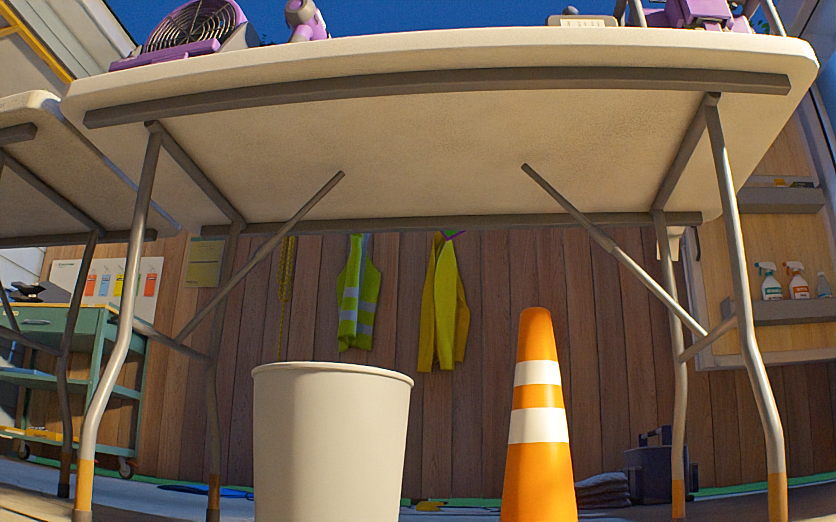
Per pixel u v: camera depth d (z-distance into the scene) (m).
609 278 2.947
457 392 2.830
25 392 2.999
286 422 0.734
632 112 0.919
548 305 2.934
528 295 2.964
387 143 1.037
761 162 2.462
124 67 0.982
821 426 2.519
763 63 0.767
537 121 0.960
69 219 1.341
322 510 0.695
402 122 0.974
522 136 1.005
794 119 2.525
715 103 0.836
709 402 2.655
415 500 2.714
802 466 2.464
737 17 0.926
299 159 1.090
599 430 2.682
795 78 0.787
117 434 2.928
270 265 3.191
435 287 2.827
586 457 2.643
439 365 2.888
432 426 2.783
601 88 0.823
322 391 0.739
